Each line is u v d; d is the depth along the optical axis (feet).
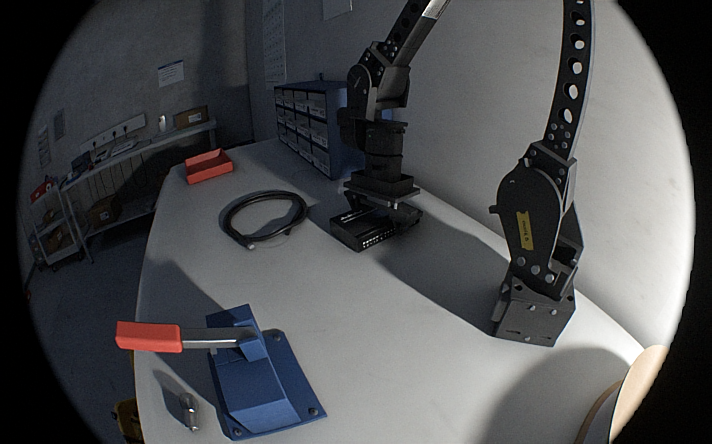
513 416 0.608
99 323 3.892
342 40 2.532
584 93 0.519
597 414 0.414
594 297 0.977
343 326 1.047
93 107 5.561
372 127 1.353
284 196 1.982
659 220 0.548
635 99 0.530
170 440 0.506
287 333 1.016
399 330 1.016
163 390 0.694
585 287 1.036
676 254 0.427
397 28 1.012
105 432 1.558
